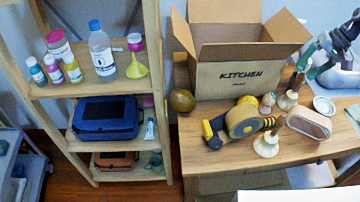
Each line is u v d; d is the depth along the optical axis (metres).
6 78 0.984
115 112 0.932
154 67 0.605
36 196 1.022
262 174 1.124
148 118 1.007
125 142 0.946
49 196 1.185
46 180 1.257
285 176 1.133
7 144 0.912
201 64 0.647
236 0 0.789
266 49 0.580
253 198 0.516
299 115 0.632
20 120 1.253
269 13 0.871
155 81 0.645
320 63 0.801
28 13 0.753
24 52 0.887
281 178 1.110
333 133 0.669
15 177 1.100
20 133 0.968
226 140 0.642
